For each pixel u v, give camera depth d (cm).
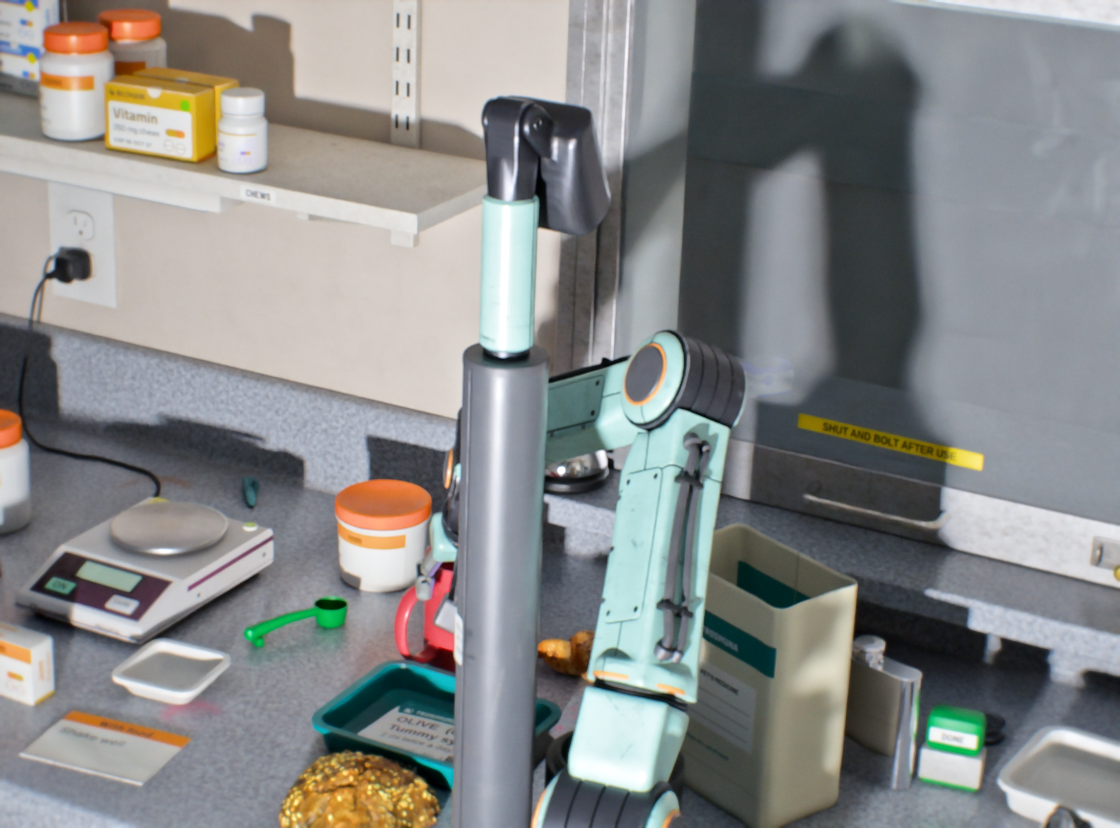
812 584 172.8
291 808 167.4
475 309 216.2
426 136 212.8
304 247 223.5
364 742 176.1
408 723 182.8
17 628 186.6
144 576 199.0
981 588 190.0
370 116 215.1
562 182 132.9
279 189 197.8
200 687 184.8
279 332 228.2
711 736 173.2
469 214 213.2
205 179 201.3
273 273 226.3
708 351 145.3
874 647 175.9
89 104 208.9
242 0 218.0
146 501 213.6
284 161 206.2
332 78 215.8
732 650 169.1
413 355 221.2
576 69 199.2
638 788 136.3
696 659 140.3
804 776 171.7
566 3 201.6
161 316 234.9
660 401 143.5
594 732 137.5
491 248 132.4
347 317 223.6
